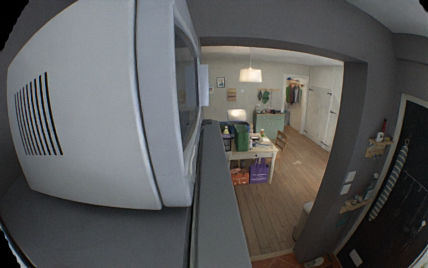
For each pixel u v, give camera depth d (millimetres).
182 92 253
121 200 158
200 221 167
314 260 1413
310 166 3465
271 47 775
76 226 133
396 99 735
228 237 147
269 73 4586
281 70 4572
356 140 838
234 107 4905
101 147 132
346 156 937
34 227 93
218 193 213
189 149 212
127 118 125
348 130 910
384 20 471
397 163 753
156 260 121
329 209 1089
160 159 143
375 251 829
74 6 72
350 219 1153
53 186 144
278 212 2281
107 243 126
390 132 834
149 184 152
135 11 96
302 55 2795
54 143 122
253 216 2245
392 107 776
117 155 137
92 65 102
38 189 144
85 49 95
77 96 110
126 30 96
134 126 128
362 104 759
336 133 1040
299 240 1516
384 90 719
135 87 119
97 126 124
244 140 2537
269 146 2788
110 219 159
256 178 2945
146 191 155
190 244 167
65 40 85
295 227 1823
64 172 138
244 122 3276
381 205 870
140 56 107
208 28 557
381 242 797
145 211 181
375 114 781
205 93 483
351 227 1242
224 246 137
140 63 109
